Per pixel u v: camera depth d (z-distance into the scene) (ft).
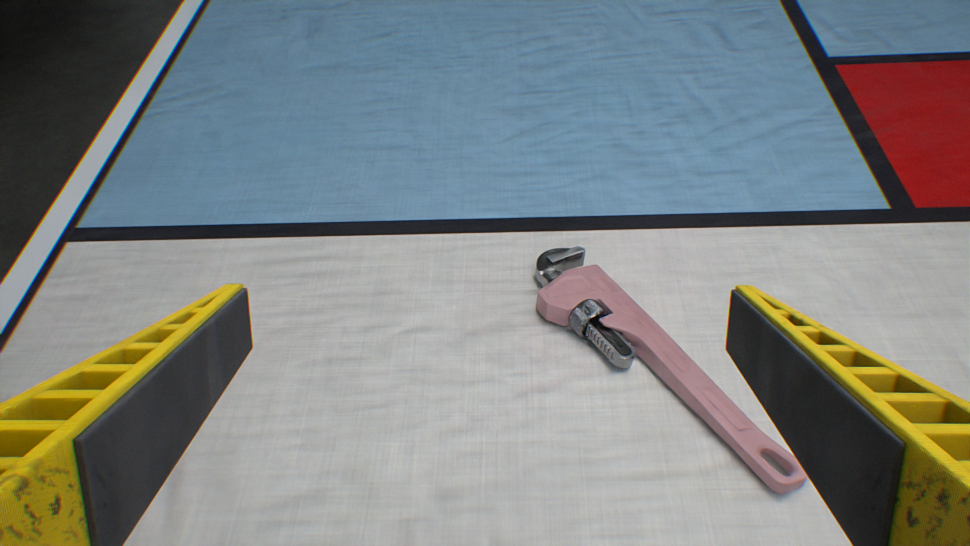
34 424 0.348
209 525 1.733
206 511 1.758
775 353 0.482
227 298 0.539
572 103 2.860
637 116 2.781
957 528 0.302
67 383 0.399
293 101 2.961
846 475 0.387
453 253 2.321
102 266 2.354
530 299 2.173
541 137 2.719
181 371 0.450
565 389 1.949
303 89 3.019
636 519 1.695
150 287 2.279
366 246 2.361
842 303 2.108
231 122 2.878
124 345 0.444
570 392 1.941
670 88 2.900
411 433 1.878
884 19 3.182
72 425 0.344
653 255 2.274
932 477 0.318
